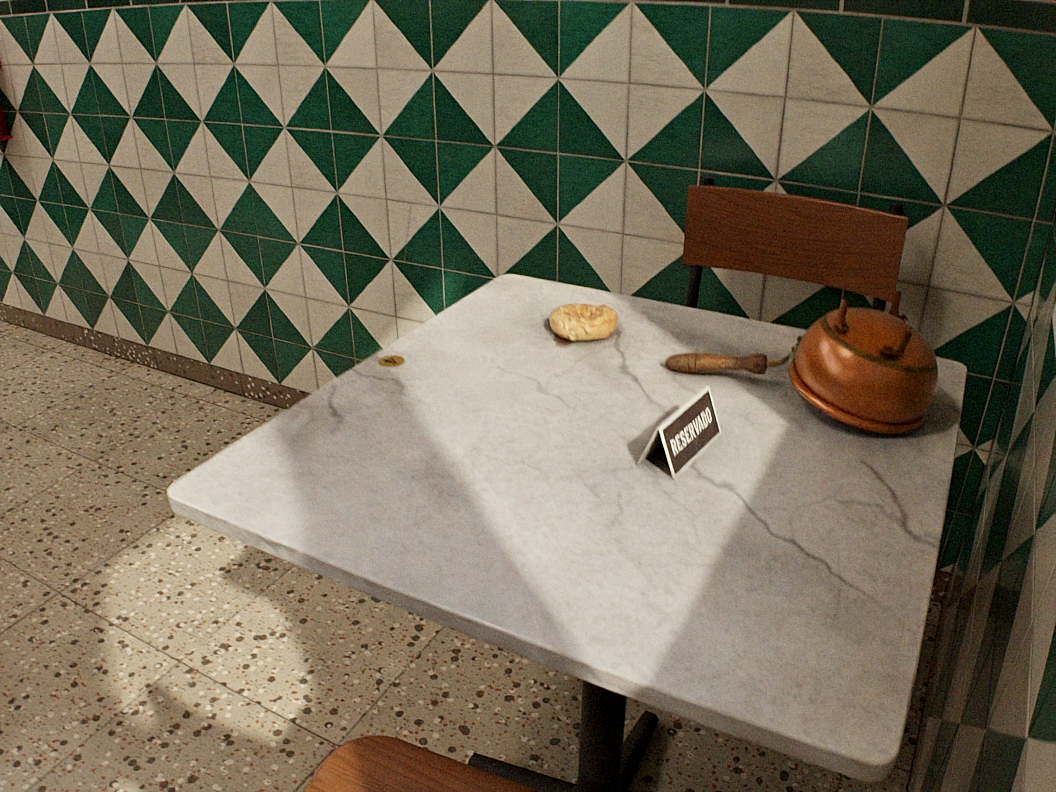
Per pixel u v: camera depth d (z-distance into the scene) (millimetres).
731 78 1482
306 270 2206
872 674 608
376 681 1573
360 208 2027
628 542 753
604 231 1743
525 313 1210
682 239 1667
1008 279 1396
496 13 1640
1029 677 674
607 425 933
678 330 1155
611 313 1132
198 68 2082
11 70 2465
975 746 832
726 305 1683
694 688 603
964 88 1301
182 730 1461
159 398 2567
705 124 1542
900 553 731
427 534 766
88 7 2181
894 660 619
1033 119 1269
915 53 1315
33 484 2150
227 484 837
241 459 878
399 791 854
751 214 1476
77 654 1618
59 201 2623
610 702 1127
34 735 1434
